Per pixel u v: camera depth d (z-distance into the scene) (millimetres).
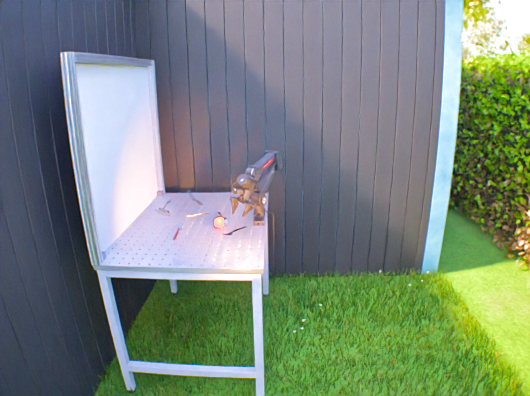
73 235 1842
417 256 3125
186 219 2250
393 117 2769
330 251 3145
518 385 1770
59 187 1715
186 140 2903
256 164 2127
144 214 2345
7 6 1234
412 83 2679
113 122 1938
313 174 2941
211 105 2809
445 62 2611
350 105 2759
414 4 2493
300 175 2949
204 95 2786
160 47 2685
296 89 2742
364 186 2952
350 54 2640
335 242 3117
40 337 1492
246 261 1722
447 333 2375
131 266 1683
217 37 2647
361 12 2555
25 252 1433
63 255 1738
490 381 1876
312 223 3071
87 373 1883
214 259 1747
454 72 2629
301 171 2939
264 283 2922
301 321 2568
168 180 3014
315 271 3210
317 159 2902
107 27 2168
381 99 2731
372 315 2577
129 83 2145
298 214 3053
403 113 2754
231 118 2834
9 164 1336
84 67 1590
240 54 2680
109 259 1749
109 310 1785
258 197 2138
